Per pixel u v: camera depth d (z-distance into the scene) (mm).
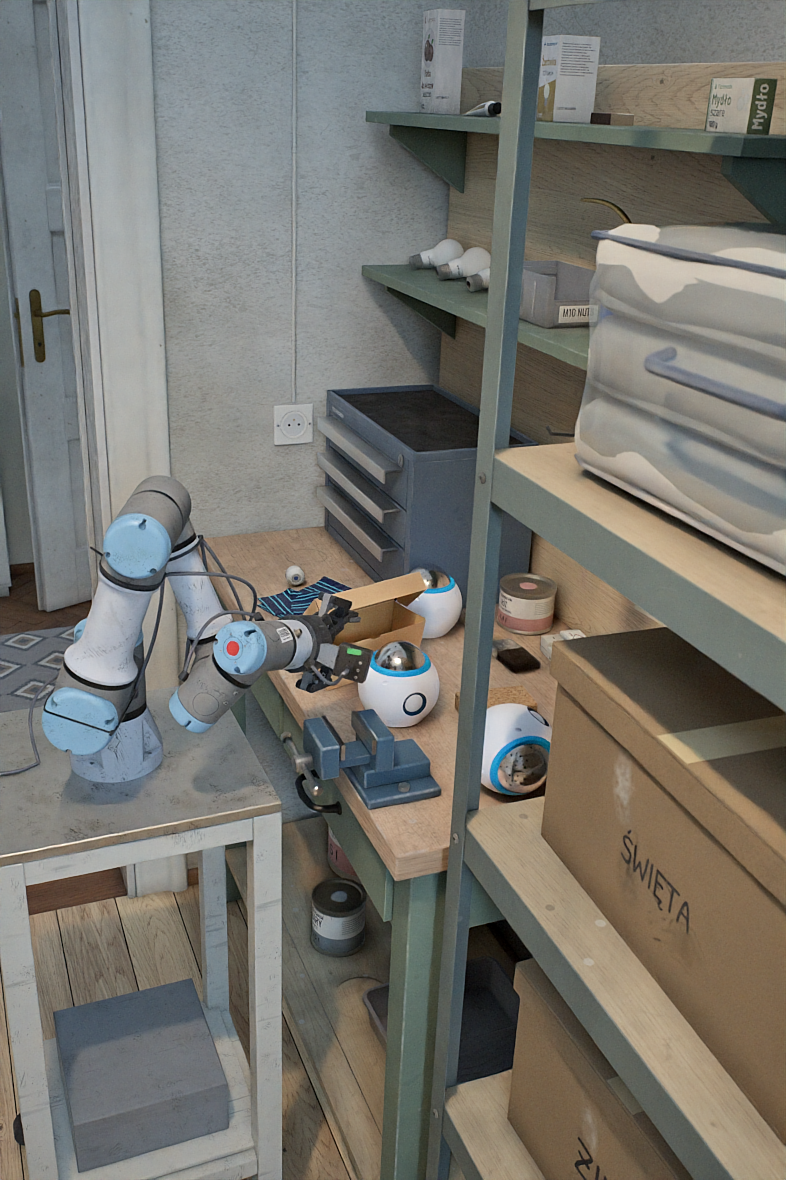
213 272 2155
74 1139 1681
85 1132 1676
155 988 1922
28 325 3622
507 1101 1486
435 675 1644
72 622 3959
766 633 767
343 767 1465
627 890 1110
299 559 2236
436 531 1964
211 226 2120
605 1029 1042
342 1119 1896
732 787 947
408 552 1963
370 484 2096
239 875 2477
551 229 1888
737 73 1425
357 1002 2143
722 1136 918
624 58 1706
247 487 2351
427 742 1617
